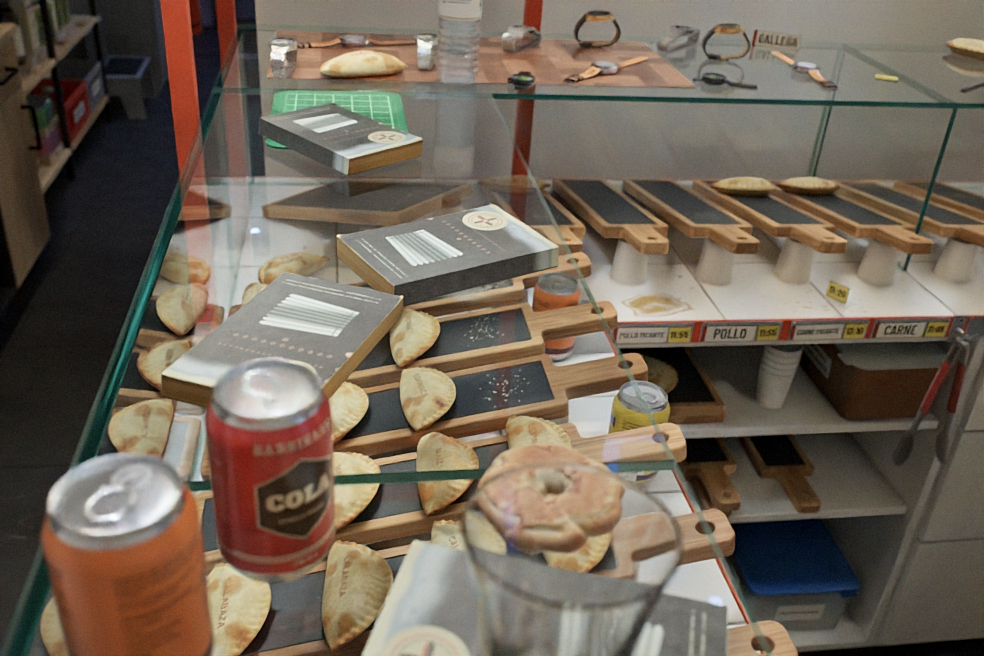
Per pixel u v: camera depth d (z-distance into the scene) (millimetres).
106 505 407
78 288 3242
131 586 398
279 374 505
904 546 1806
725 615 500
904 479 1791
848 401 1641
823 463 1882
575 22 1902
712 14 1939
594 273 1585
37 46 3873
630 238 1481
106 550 391
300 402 484
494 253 867
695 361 1726
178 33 1154
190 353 687
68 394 2701
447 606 492
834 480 1836
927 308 1553
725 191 1806
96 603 399
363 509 933
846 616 1991
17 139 3024
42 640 1946
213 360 681
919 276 1659
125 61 4925
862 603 1945
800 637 1932
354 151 1072
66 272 3337
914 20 2017
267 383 496
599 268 1603
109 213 3793
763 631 772
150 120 4807
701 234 1547
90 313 3102
